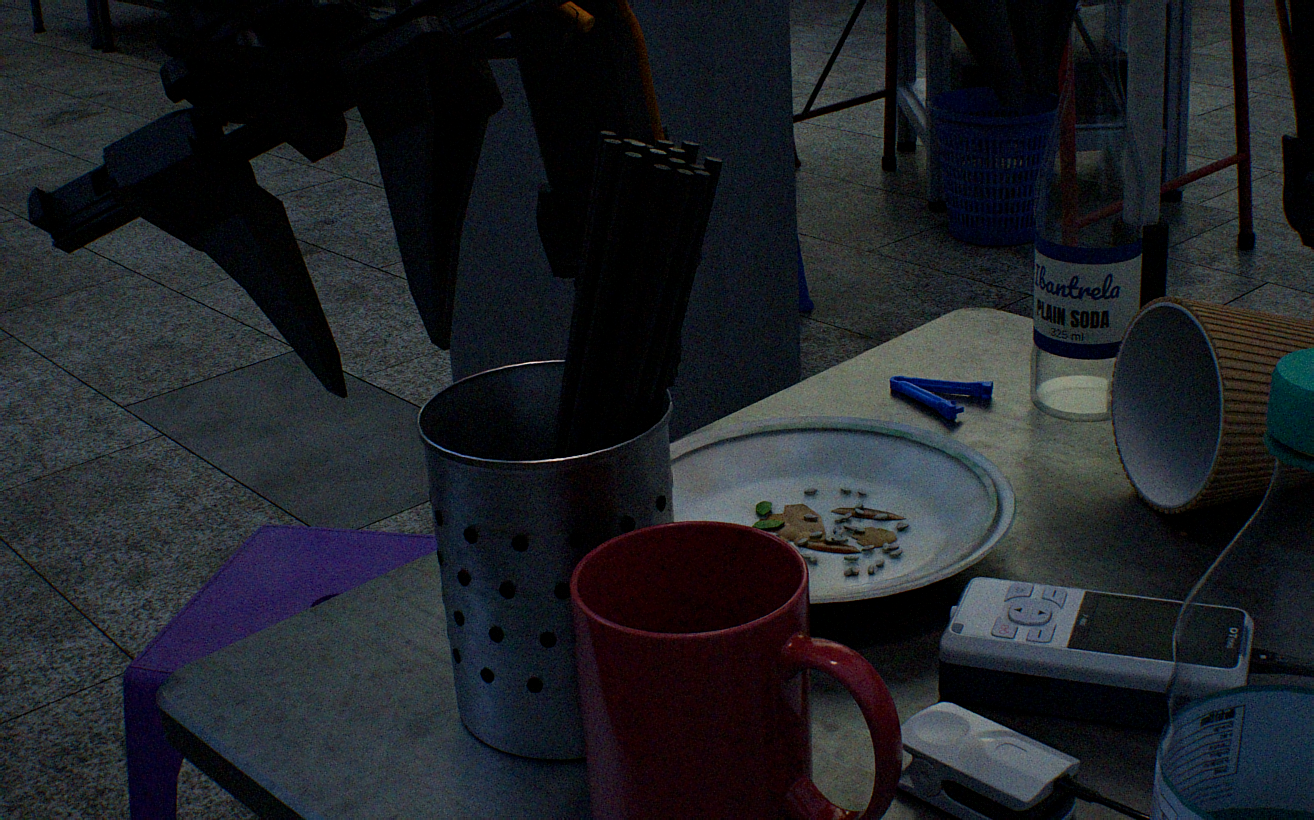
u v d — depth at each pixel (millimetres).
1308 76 867
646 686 538
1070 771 566
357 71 439
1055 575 742
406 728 660
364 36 456
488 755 639
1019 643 635
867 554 754
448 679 692
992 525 743
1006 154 2739
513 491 589
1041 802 558
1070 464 845
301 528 1321
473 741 649
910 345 1011
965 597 670
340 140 484
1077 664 626
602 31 824
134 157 456
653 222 580
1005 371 964
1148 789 591
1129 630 638
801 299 2582
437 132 491
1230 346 740
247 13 453
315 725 664
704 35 1823
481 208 1993
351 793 620
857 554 755
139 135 459
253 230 458
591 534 598
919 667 679
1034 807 557
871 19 4847
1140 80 1658
